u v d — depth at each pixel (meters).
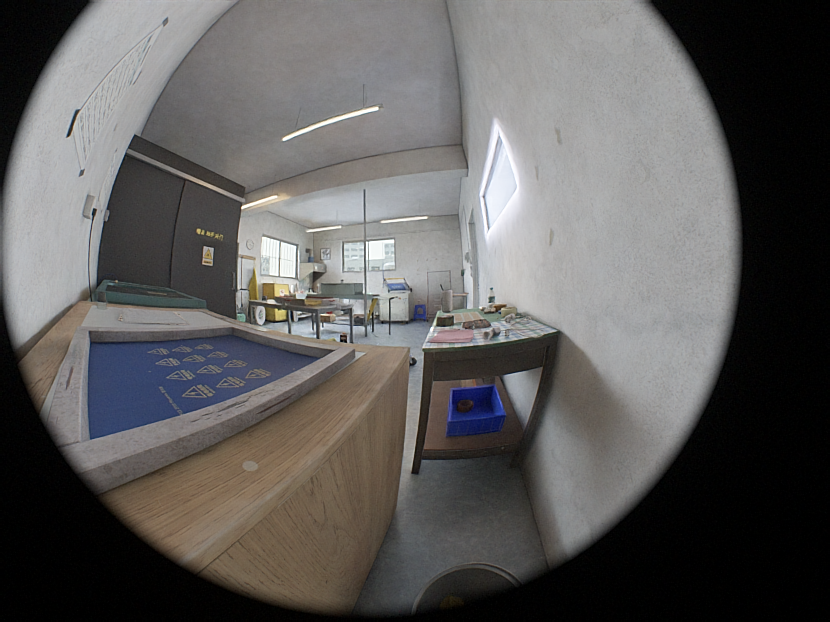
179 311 0.616
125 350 0.140
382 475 0.240
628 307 0.183
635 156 0.130
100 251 0.631
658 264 0.101
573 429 0.221
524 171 0.878
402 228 7.098
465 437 0.663
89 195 0.221
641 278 0.150
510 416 0.710
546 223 0.715
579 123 0.299
